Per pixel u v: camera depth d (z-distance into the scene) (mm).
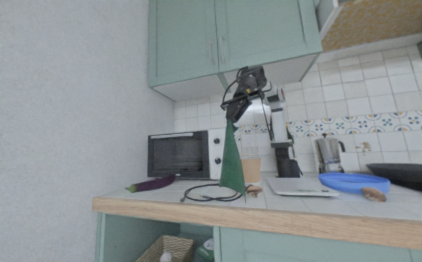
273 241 372
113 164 656
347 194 459
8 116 386
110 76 684
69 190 494
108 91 667
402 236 286
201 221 410
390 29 667
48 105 464
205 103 1120
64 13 531
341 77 868
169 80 863
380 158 765
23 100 414
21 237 387
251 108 1007
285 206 392
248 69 522
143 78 899
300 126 899
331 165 665
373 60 831
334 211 350
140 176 799
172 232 946
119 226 601
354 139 810
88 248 531
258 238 383
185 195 491
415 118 744
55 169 465
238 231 400
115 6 751
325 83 889
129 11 842
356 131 811
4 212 365
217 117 1074
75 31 560
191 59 845
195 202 454
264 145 941
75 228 500
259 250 379
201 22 858
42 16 472
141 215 473
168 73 882
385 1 531
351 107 833
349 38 712
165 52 912
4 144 375
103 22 677
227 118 423
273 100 711
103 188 603
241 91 453
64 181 484
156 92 1011
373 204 378
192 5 896
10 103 391
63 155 488
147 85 929
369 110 806
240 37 768
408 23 637
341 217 320
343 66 874
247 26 764
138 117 828
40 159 435
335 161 660
